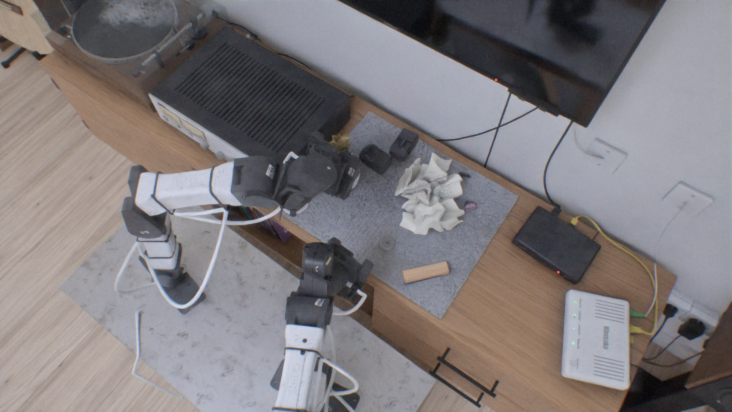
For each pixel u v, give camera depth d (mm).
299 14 1613
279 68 1495
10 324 1797
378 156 1461
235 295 1369
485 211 1430
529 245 1352
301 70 1493
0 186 2035
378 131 1542
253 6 1726
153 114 1562
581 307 1275
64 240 1938
